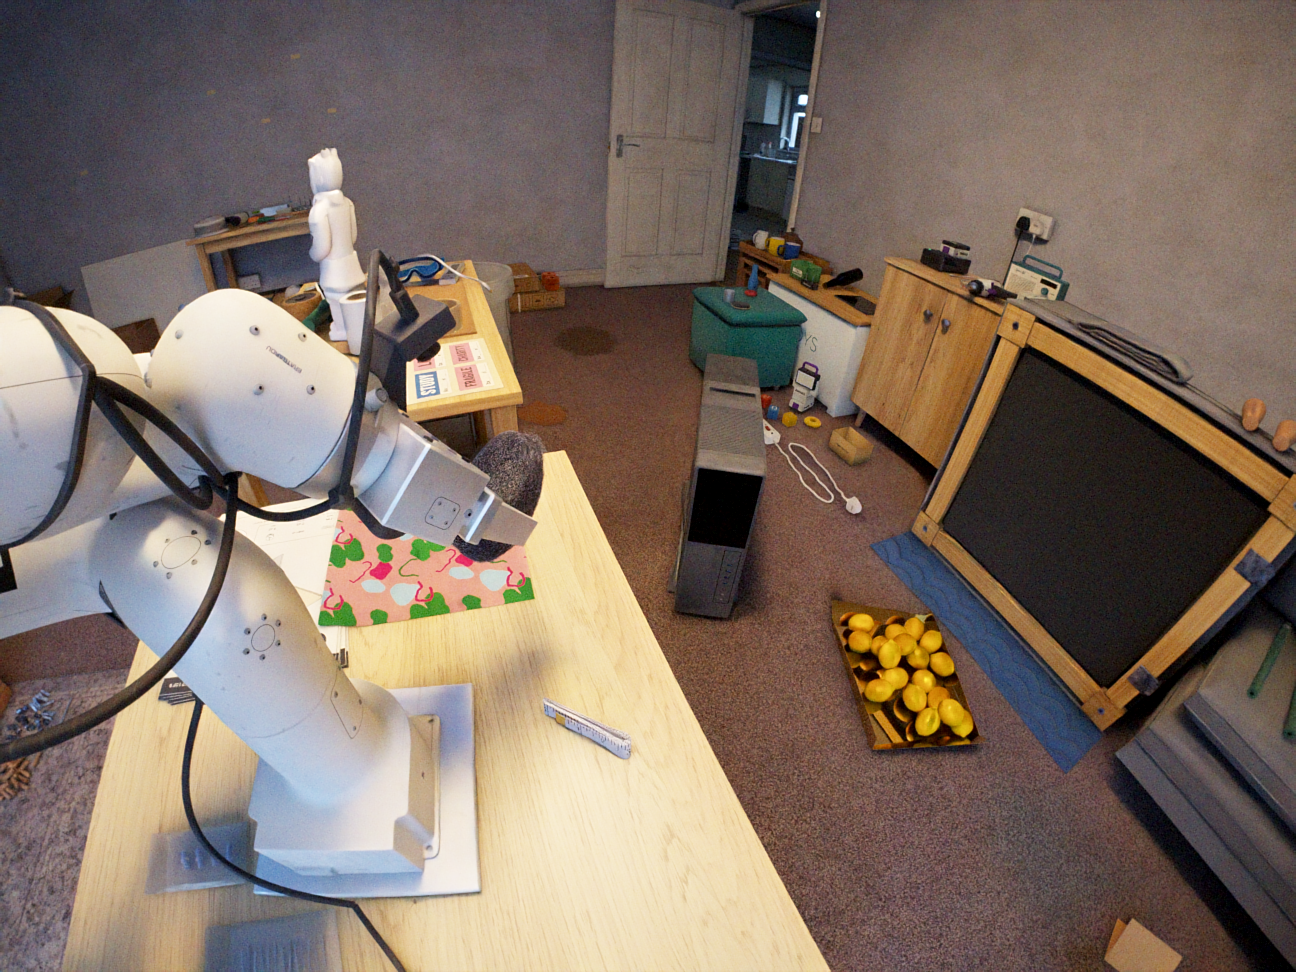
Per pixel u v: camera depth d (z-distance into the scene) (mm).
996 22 1319
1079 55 1111
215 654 182
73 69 1431
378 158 2526
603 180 3144
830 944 714
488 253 3166
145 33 1524
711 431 1135
